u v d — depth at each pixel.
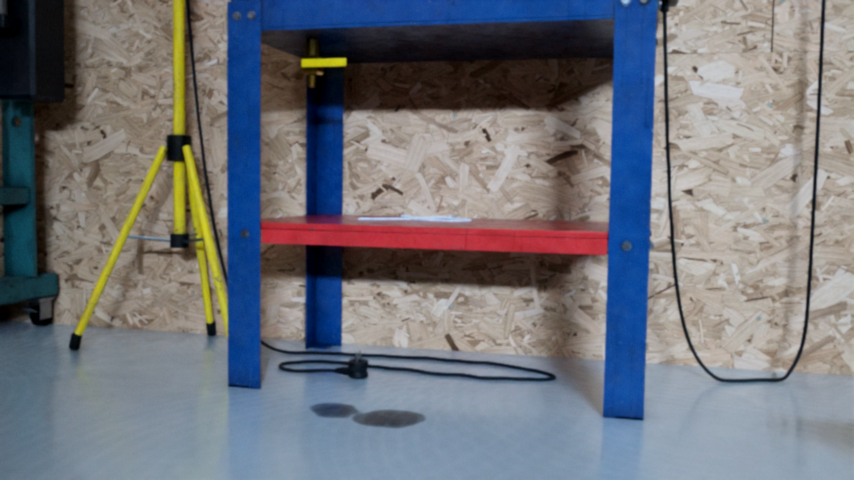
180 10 1.756
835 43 1.588
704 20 1.645
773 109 1.624
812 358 1.635
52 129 2.038
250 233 1.441
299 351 1.754
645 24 1.255
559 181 1.737
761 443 1.184
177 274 1.977
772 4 1.611
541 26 1.343
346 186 1.856
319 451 1.126
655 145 1.684
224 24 1.904
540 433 1.222
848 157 1.595
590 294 1.736
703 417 1.316
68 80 2.018
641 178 1.271
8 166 1.945
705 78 1.652
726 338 1.674
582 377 1.581
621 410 1.302
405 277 1.835
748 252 1.653
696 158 1.666
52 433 1.182
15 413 1.279
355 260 1.862
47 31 1.802
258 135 1.425
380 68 1.818
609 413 1.307
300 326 1.906
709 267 1.673
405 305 1.839
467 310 1.805
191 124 1.942
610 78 1.698
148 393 1.414
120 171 1.997
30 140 1.925
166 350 1.773
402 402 1.384
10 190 1.875
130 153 1.987
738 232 1.655
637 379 1.292
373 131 1.832
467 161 1.783
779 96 1.619
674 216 1.684
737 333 1.668
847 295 1.612
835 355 1.624
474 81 1.768
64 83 1.861
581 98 1.715
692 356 1.693
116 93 1.986
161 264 1.986
